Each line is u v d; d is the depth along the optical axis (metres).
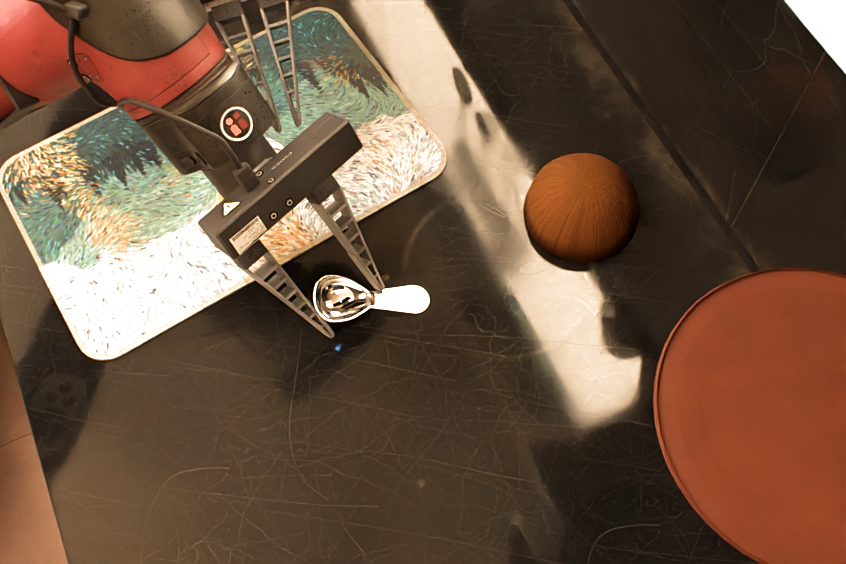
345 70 0.900
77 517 0.718
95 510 0.720
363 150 0.858
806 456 0.489
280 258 0.811
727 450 0.491
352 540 0.705
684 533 0.701
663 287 0.792
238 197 0.649
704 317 0.522
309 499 0.720
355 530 0.708
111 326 0.786
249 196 0.644
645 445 0.731
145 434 0.746
